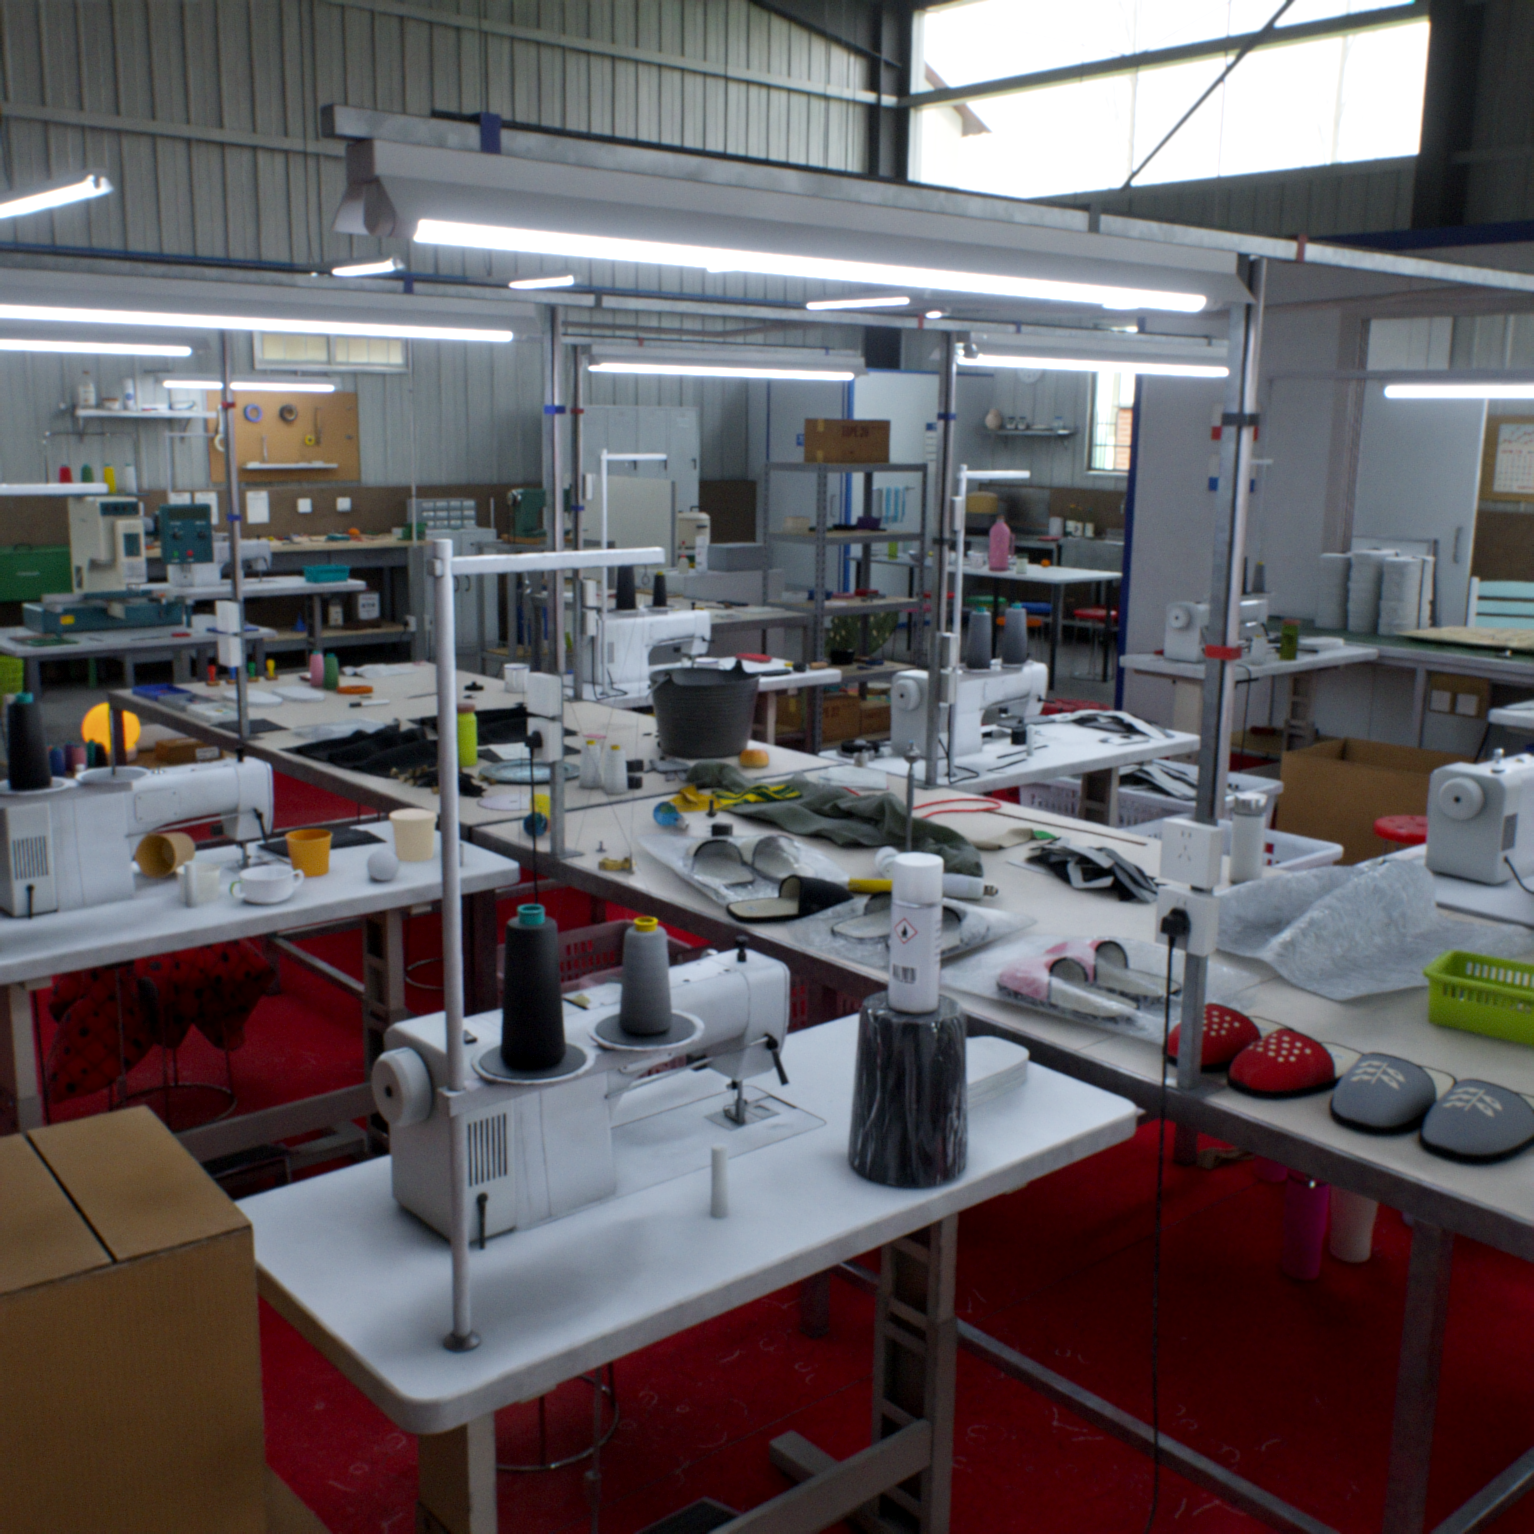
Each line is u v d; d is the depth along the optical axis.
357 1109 3.690
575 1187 2.098
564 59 12.521
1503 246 7.612
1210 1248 3.584
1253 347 2.237
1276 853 5.166
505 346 12.606
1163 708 9.360
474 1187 1.981
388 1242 2.004
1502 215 10.876
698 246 1.571
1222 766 2.356
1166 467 9.148
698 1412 2.964
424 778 4.487
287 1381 3.037
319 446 11.741
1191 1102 2.452
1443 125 10.757
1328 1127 2.353
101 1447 1.616
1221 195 12.428
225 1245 1.658
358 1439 2.870
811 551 13.840
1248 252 2.216
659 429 12.978
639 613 5.947
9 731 2.990
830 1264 2.039
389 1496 2.721
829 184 1.726
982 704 5.021
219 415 11.219
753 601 9.425
